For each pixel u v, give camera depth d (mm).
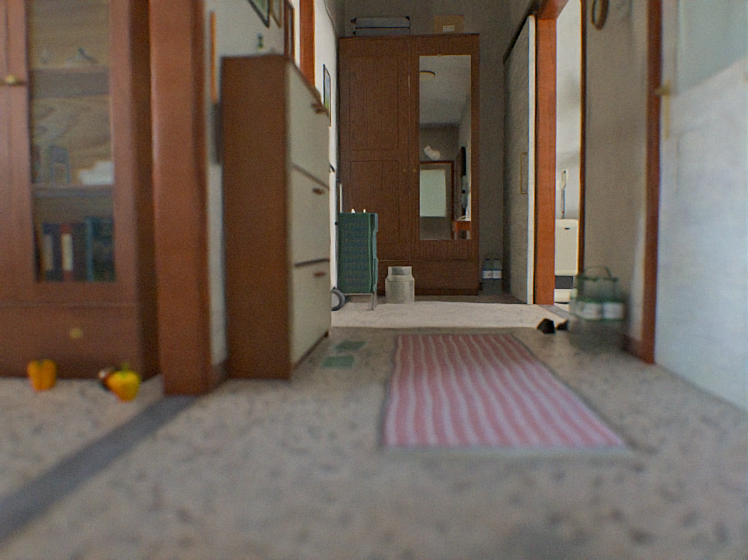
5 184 1880
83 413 1575
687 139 1877
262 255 1931
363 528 939
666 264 2037
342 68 4825
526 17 4192
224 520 966
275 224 1920
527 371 2029
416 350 2442
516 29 4537
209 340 1783
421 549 872
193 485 1108
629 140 2355
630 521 947
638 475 1135
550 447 1276
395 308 4042
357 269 3892
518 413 1546
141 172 1905
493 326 3162
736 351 1577
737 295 1583
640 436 1363
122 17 1808
